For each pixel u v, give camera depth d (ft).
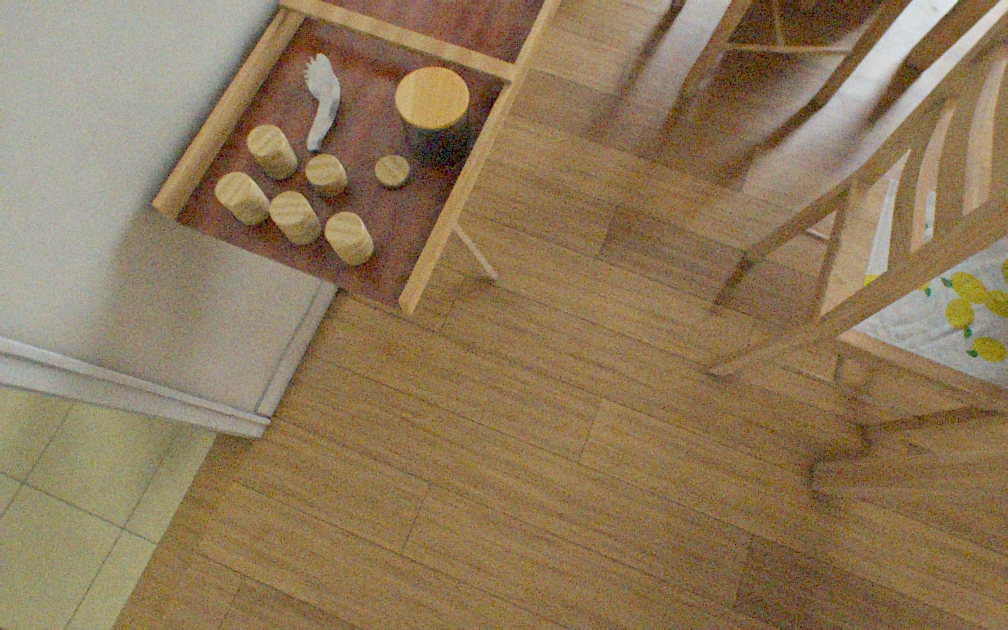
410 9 3.006
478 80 2.872
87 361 2.624
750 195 5.391
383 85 2.860
